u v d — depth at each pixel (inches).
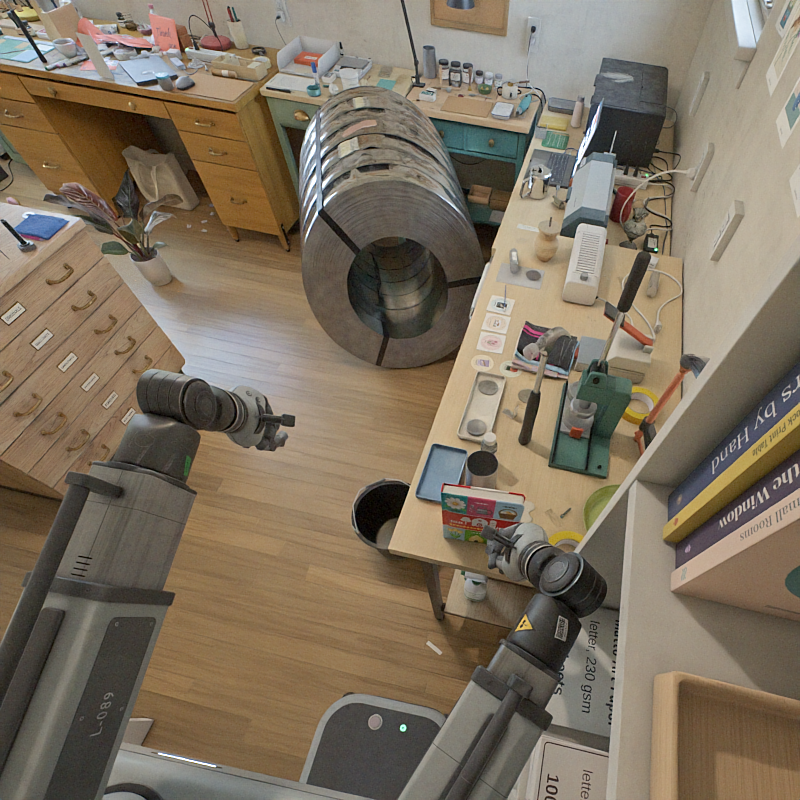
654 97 71.18
